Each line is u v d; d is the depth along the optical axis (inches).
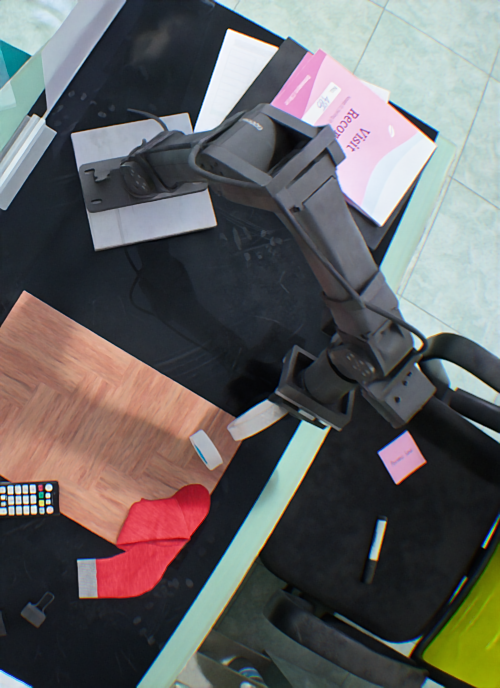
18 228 41.69
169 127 42.29
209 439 36.41
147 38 44.55
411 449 49.10
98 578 36.61
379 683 38.13
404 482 48.76
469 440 49.26
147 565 36.68
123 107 43.40
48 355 39.80
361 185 40.99
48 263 41.14
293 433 38.36
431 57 76.07
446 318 68.65
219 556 36.79
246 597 62.55
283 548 47.95
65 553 37.09
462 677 37.37
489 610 40.63
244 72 43.76
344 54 76.26
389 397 28.43
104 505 37.67
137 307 40.39
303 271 40.63
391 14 77.53
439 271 69.90
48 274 40.98
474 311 68.70
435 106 74.52
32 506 37.12
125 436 38.58
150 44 44.44
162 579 36.57
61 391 39.29
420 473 48.81
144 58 44.20
